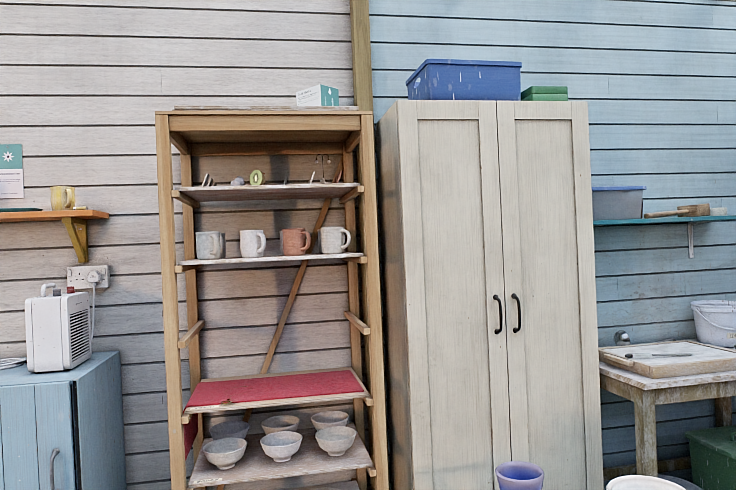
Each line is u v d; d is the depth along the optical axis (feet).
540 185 6.603
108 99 6.924
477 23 7.854
